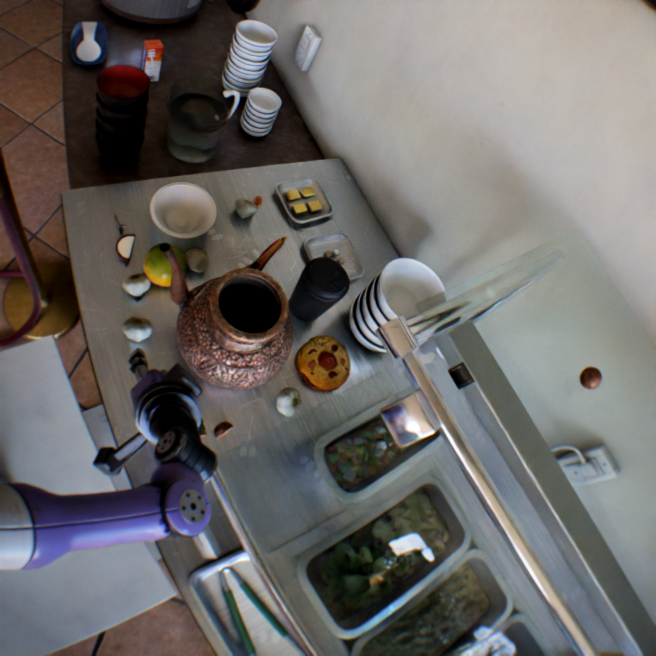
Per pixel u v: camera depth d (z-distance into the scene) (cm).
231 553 46.8
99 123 76.6
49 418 45.0
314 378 70.1
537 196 71.0
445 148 86.1
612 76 57.6
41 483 38.9
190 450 29.0
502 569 59.1
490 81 75.4
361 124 106.2
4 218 80.6
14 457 39.0
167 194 77.5
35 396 45.7
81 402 110.9
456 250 87.1
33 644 23.5
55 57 193.2
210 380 55.7
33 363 48.4
